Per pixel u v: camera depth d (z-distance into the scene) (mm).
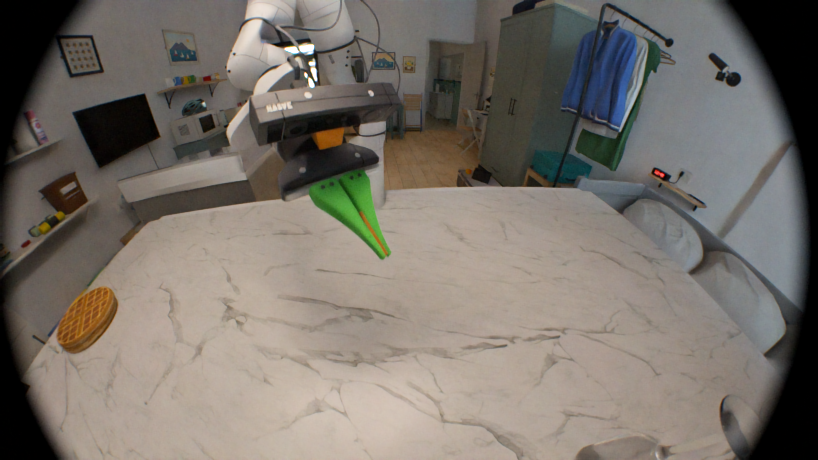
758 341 434
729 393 195
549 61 1604
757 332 447
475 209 684
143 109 1208
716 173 818
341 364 326
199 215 653
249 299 408
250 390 277
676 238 940
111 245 1094
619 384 272
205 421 228
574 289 440
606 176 1802
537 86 1813
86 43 604
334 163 203
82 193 759
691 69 788
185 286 417
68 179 654
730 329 296
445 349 350
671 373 263
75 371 209
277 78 144
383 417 268
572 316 387
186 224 611
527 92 1990
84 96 725
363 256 515
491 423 258
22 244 436
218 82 2151
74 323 251
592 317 381
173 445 189
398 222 621
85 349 247
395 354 343
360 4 3290
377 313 402
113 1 655
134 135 1171
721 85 638
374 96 171
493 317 395
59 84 531
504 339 360
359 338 362
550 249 545
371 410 275
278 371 307
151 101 1347
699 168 930
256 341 342
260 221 620
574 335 355
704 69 704
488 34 3347
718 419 173
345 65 422
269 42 3459
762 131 486
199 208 1047
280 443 228
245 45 196
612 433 217
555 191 826
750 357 228
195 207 1038
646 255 530
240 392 272
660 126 1159
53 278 634
